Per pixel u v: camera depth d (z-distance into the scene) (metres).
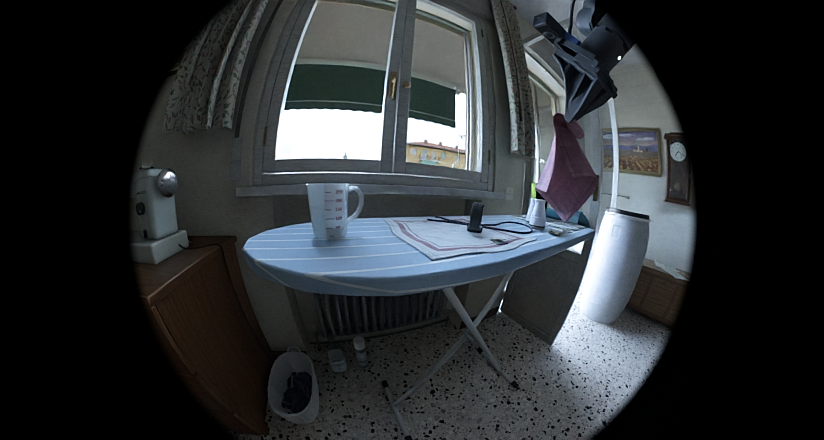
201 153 0.395
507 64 0.737
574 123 0.167
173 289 0.164
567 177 0.224
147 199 0.147
